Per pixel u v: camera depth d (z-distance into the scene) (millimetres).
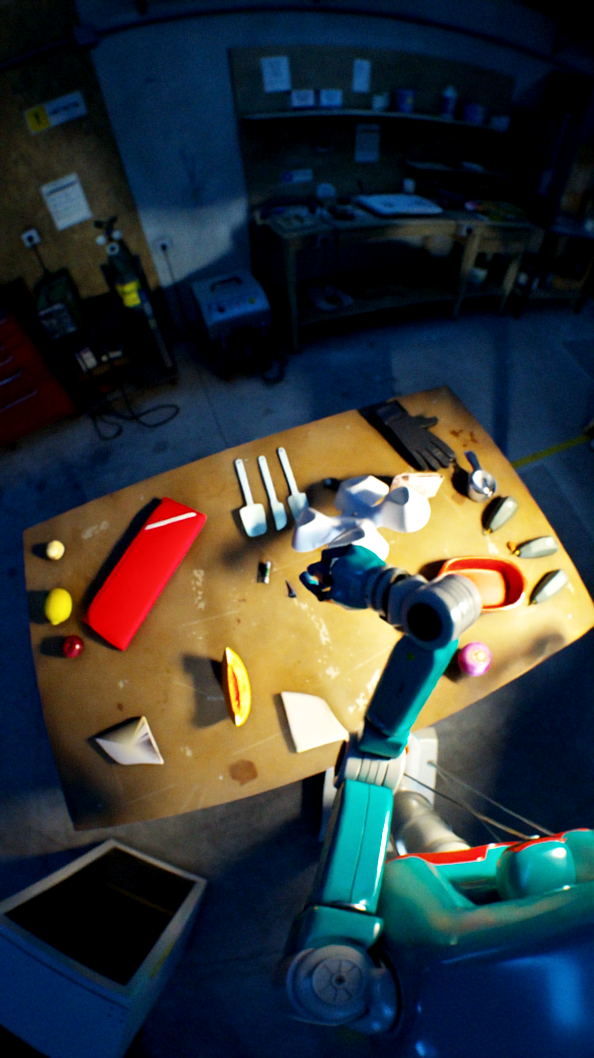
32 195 1258
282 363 2311
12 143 949
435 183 1813
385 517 812
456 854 414
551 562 877
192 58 871
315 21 761
